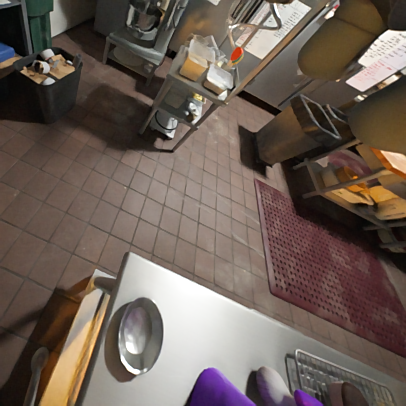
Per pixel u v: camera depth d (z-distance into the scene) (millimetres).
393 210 1743
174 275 403
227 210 1564
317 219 1873
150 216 1301
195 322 366
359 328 1333
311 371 385
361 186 1766
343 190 1742
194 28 2487
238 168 1937
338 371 402
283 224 1690
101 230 1142
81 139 1482
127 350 309
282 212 1759
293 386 360
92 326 732
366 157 1639
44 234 1029
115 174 1401
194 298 390
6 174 1142
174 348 333
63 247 1025
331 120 1812
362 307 1444
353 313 1386
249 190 1799
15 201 1075
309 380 374
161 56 2058
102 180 1337
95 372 285
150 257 1146
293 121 1800
